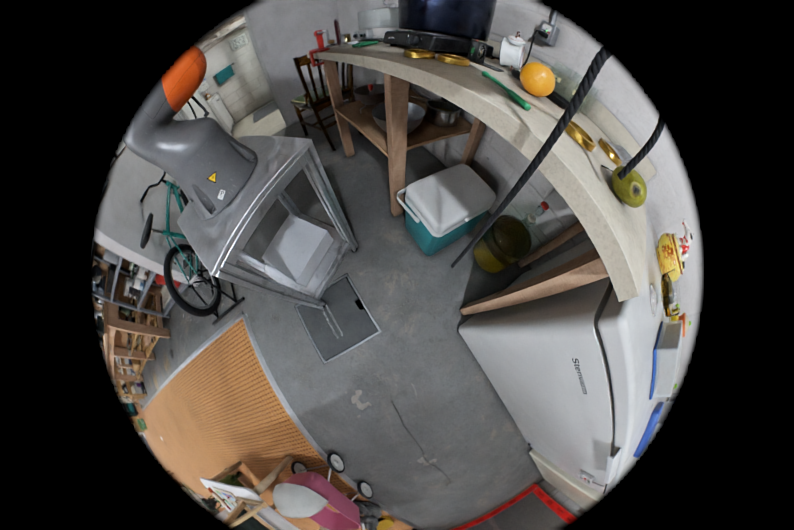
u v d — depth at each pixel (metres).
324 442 0.738
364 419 0.795
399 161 0.701
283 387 0.828
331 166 1.236
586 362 0.195
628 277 0.105
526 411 0.522
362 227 1.086
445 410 0.808
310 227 0.809
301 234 0.800
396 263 1.026
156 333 0.648
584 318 0.200
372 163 1.234
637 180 0.076
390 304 0.967
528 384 0.436
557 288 0.305
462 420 0.786
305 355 0.888
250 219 0.329
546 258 0.859
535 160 0.144
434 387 0.848
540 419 0.424
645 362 0.085
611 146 0.168
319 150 1.301
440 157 1.214
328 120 1.449
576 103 0.060
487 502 0.523
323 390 0.837
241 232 0.319
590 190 0.125
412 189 0.758
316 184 0.499
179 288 0.872
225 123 1.330
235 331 0.899
